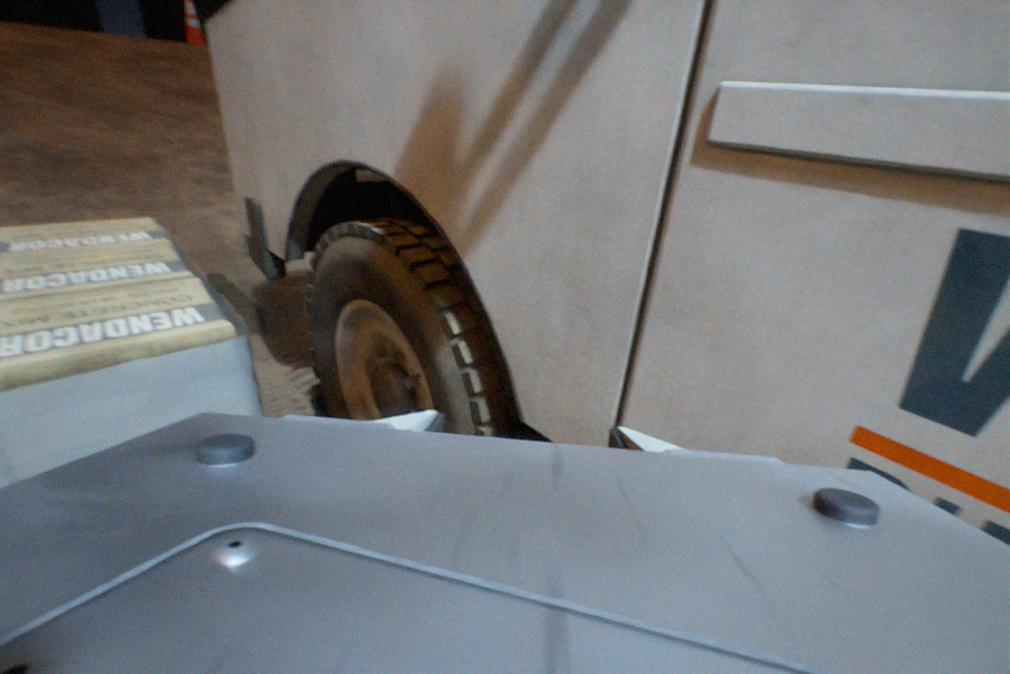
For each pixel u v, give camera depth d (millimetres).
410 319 927
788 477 64
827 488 56
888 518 53
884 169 360
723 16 410
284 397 1832
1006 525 364
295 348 2175
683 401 538
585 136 545
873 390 403
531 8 551
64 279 1134
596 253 577
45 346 864
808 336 428
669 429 562
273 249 1398
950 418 371
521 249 666
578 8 509
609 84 507
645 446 106
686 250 489
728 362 488
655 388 561
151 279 1182
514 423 927
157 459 54
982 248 333
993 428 355
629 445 115
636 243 534
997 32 303
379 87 806
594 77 517
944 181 339
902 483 406
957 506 383
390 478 54
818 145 381
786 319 438
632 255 542
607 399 625
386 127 823
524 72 582
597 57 509
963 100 318
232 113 1344
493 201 681
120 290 1103
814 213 400
